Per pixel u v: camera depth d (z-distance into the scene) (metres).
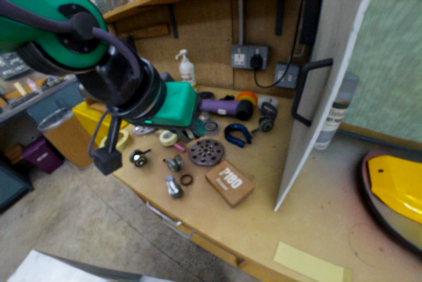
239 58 0.577
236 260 0.745
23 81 1.533
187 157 0.427
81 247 1.025
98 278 0.273
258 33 0.515
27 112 1.315
